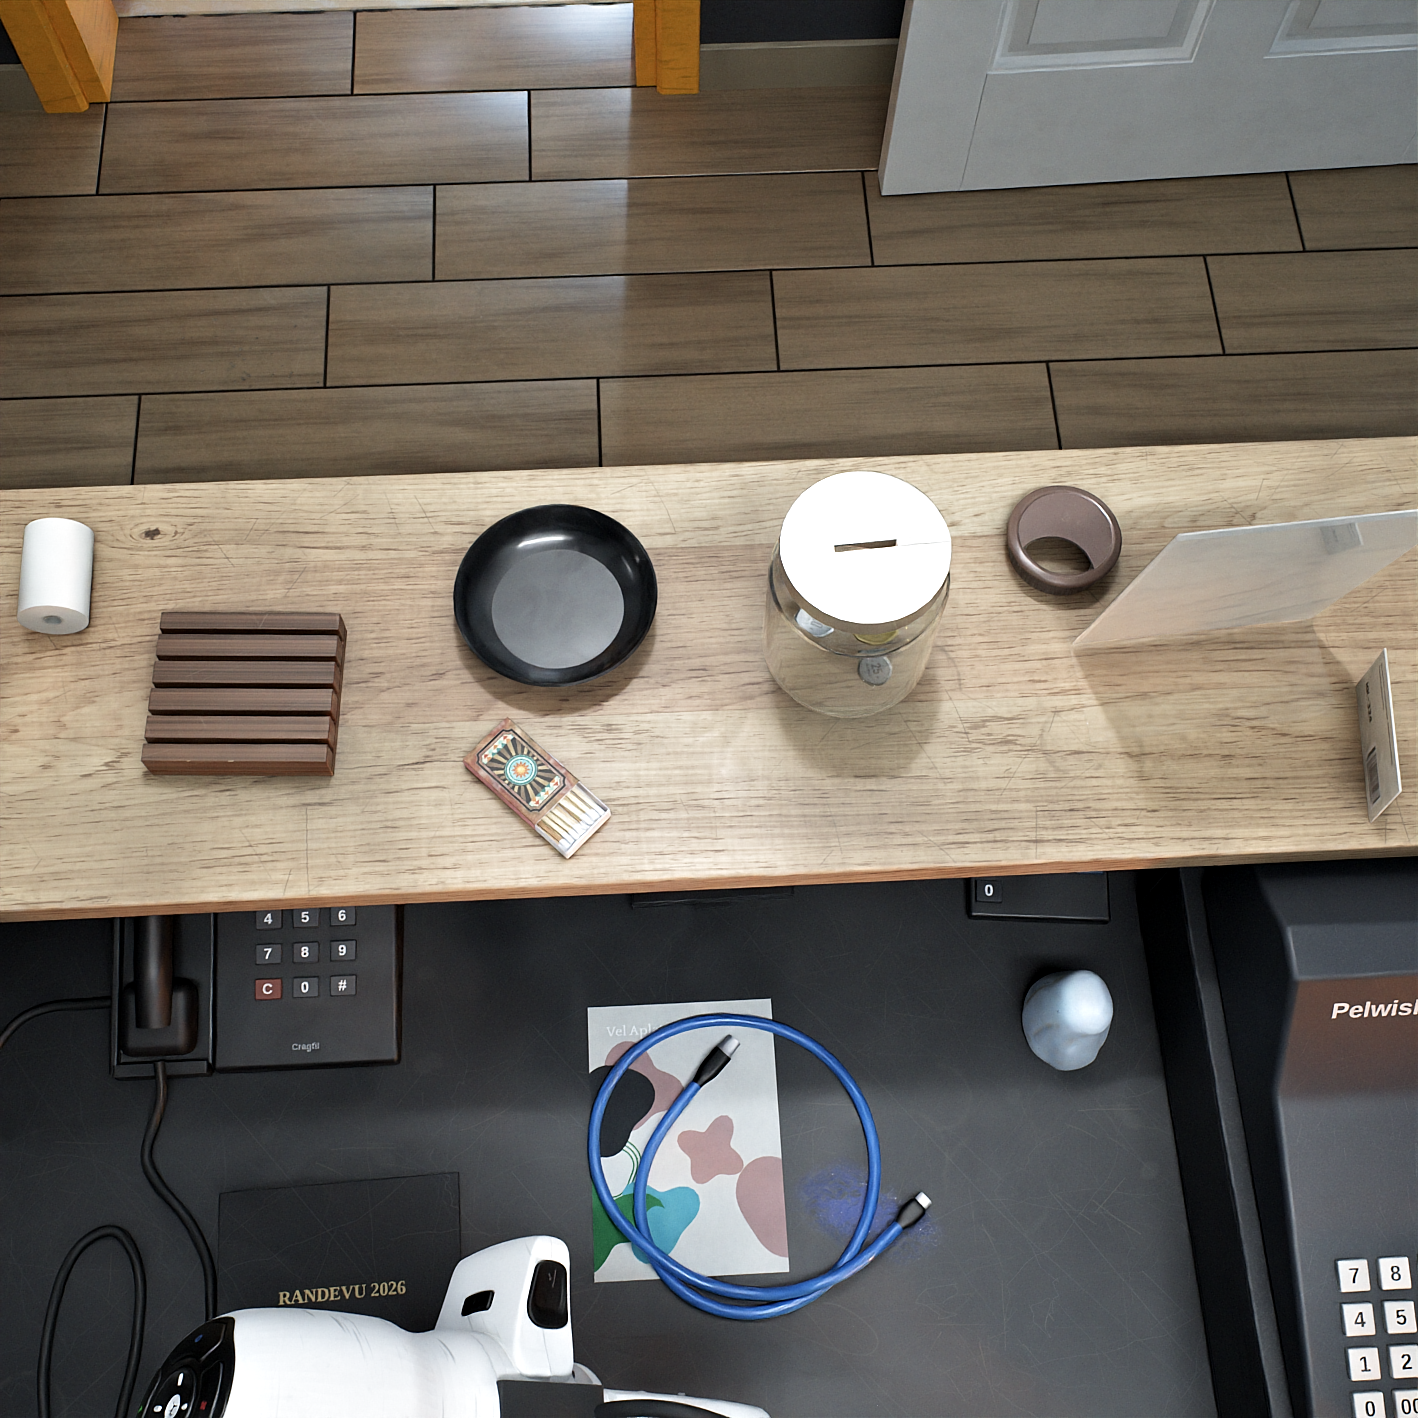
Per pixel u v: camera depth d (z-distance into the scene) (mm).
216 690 971
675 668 1007
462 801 972
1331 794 982
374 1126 1133
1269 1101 986
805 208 2380
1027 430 2242
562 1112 1139
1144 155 2352
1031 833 969
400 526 1041
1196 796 980
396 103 2442
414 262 2333
